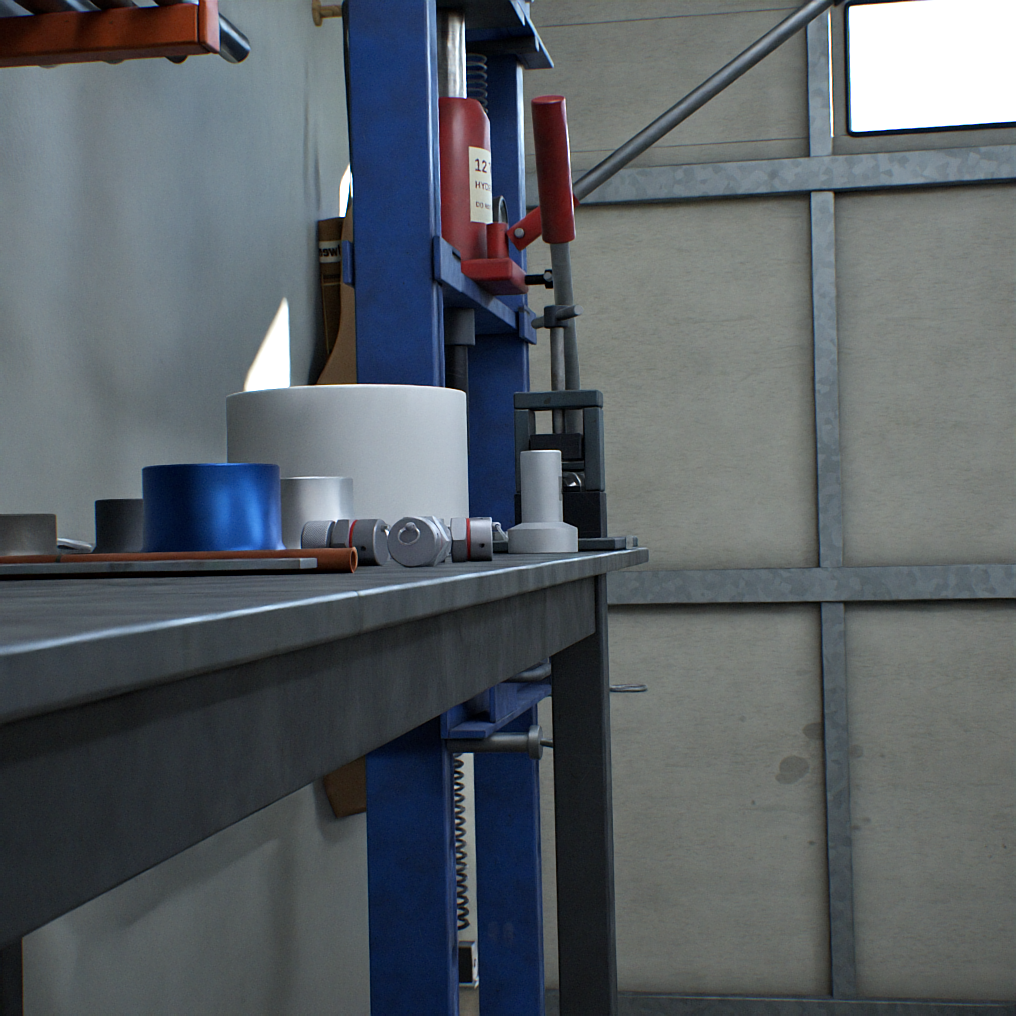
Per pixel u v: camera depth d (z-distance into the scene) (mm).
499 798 2143
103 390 1749
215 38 1270
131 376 1824
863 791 3056
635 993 3098
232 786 462
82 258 1707
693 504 3110
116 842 384
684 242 3117
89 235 1726
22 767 339
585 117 3149
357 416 1046
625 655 3127
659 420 3121
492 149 2153
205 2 1252
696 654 3106
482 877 2146
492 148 2153
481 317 1981
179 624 327
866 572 3026
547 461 1129
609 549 1169
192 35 1252
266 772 492
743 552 3094
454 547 854
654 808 3116
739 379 3099
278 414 1053
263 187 2300
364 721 603
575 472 1312
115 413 1778
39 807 346
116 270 1792
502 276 1838
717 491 3103
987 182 3022
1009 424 3022
